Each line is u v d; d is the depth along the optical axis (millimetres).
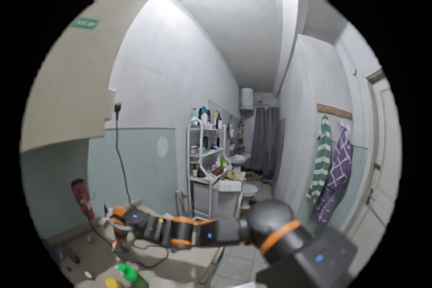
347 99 492
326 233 80
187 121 1087
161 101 752
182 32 708
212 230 215
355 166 482
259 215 198
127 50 376
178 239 212
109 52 125
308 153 888
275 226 158
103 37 83
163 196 874
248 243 190
